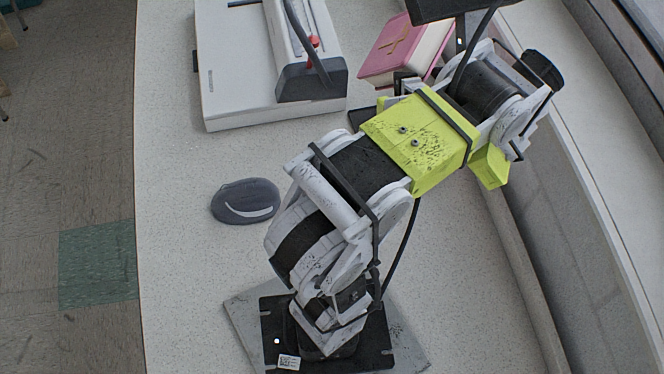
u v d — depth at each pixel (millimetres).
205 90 914
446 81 455
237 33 991
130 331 1579
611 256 572
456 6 475
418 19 474
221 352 730
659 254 564
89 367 1507
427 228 845
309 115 948
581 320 685
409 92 598
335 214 378
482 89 441
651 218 590
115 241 1738
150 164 889
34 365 1492
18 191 1822
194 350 729
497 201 829
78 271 1673
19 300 1602
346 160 404
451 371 727
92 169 1884
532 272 767
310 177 391
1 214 1767
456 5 475
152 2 1113
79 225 1762
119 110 2032
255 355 718
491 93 438
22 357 1501
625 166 628
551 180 719
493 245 833
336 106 943
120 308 1616
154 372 709
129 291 1648
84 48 2217
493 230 847
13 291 1617
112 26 2293
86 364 1511
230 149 911
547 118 668
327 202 381
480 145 459
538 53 501
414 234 839
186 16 1088
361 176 397
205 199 858
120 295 1639
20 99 2058
